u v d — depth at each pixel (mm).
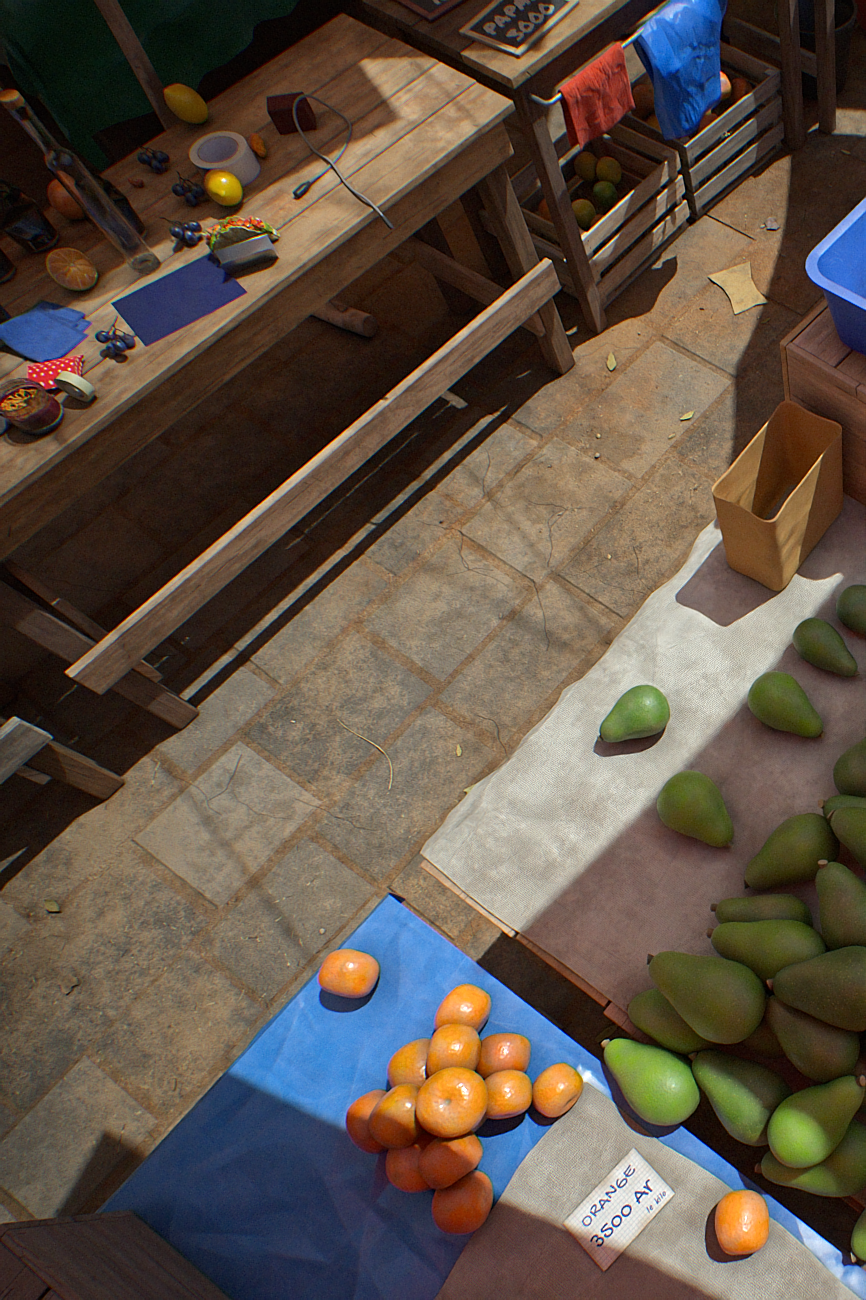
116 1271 1067
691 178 2853
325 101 2064
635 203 2710
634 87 2890
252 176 1958
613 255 2741
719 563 1592
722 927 1240
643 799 1425
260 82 2088
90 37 2632
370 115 2047
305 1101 1253
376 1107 1152
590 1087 1259
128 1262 1096
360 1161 1225
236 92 2073
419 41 2238
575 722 1474
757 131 2974
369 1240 1190
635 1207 1202
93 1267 1047
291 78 2094
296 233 1905
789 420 1516
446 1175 1123
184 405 1846
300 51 2131
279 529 2181
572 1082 1218
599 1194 1208
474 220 2705
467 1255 1182
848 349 1427
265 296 1848
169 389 1806
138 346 1782
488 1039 1231
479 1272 1176
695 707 1485
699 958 1181
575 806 1419
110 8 2202
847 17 3125
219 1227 1194
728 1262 1183
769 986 1168
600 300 2723
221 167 1909
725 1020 1137
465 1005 1239
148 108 2790
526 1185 1214
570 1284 1171
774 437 1509
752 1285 1173
